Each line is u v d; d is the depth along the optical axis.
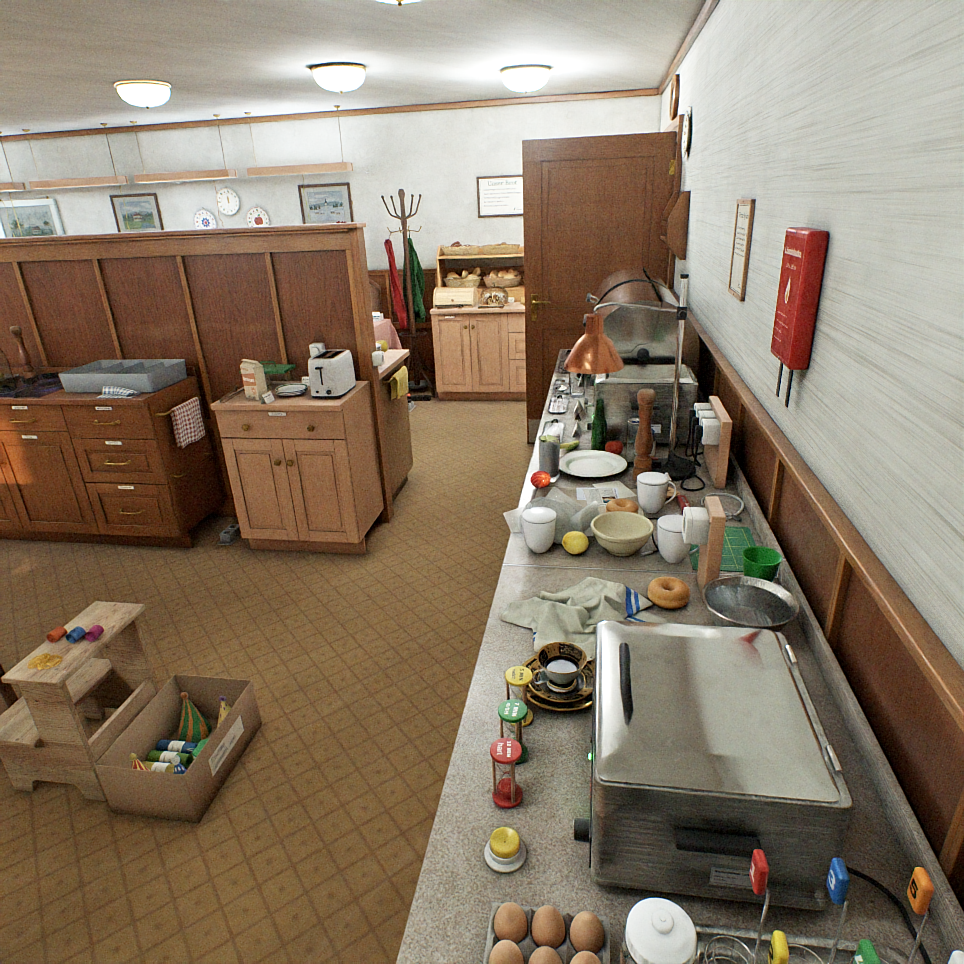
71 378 3.361
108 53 3.412
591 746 1.013
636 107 5.493
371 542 3.617
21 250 3.516
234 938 1.674
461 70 4.310
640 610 1.461
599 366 2.006
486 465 4.594
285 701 2.477
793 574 1.486
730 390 2.341
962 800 0.801
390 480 3.929
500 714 1.054
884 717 1.055
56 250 3.484
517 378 5.881
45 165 6.492
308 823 1.981
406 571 3.317
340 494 3.309
